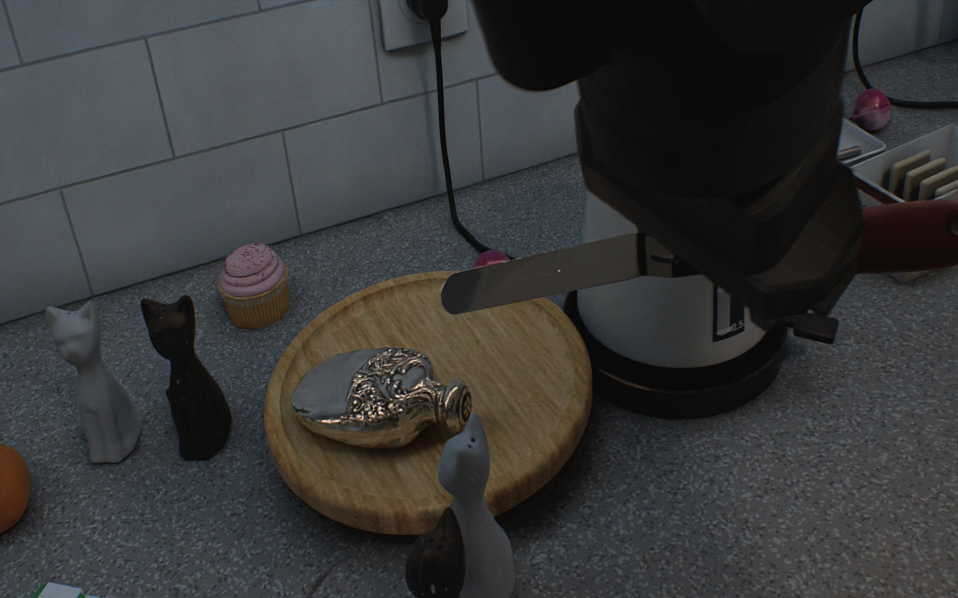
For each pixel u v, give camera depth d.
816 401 0.743
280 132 0.922
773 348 0.761
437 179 1.009
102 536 0.696
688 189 0.314
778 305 0.369
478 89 0.981
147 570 0.669
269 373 0.818
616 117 0.299
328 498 0.652
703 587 0.623
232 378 0.817
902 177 0.878
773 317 0.378
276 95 0.905
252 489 0.719
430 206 1.003
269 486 0.719
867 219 0.427
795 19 0.216
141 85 0.856
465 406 0.679
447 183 0.972
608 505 0.680
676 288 0.703
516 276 0.480
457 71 0.964
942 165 0.872
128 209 0.900
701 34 0.257
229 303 0.858
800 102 0.286
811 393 0.750
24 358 0.861
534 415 0.705
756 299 0.370
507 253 0.926
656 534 0.658
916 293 0.832
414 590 0.520
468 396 0.685
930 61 1.163
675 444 0.719
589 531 0.664
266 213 0.953
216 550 0.678
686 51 0.259
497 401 0.720
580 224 0.955
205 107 0.885
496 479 0.649
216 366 0.831
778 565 0.632
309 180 0.955
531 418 0.703
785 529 0.653
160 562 0.674
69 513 0.716
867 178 0.881
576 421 0.685
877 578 0.619
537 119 1.023
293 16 0.879
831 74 0.290
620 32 0.266
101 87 0.844
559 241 0.935
